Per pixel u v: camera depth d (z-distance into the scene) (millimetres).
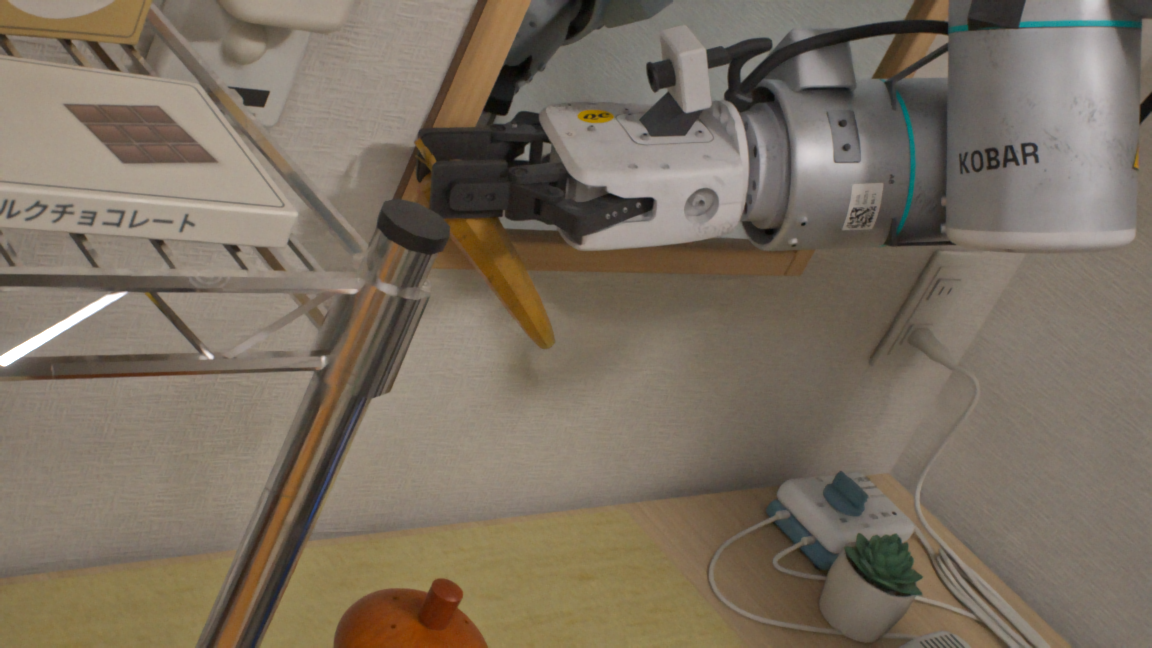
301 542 520
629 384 1268
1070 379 1488
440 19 937
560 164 922
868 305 1407
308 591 1081
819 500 1392
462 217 920
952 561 1481
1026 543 1520
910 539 1497
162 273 433
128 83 489
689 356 1293
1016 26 872
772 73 981
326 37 897
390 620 698
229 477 1065
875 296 1405
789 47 946
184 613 1015
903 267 1404
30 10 509
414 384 1117
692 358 1297
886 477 1581
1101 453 1468
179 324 446
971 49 893
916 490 1494
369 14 905
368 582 1115
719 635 1238
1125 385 1451
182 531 1069
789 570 1355
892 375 1508
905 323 1452
